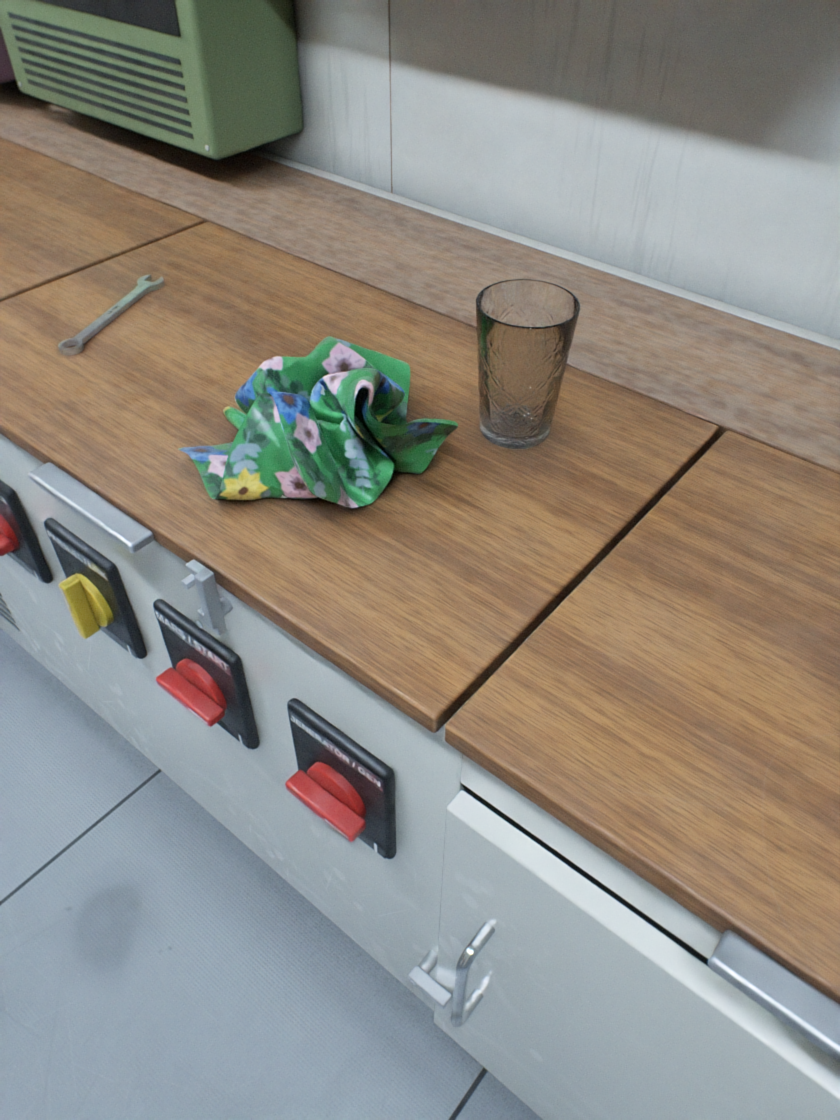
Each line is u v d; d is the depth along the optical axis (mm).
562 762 484
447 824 561
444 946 702
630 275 945
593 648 546
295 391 683
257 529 626
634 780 476
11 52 1218
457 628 557
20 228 1014
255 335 835
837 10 701
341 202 1088
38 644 1174
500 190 1007
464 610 569
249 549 610
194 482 665
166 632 743
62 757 1192
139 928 1020
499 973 653
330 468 609
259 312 870
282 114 1107
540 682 525
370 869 776
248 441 612
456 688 521
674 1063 537
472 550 612
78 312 864
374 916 850
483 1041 779
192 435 711
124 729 1118
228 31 991
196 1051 924
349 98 1076
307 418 604
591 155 909
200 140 1058
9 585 1090
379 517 637
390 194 1110
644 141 864
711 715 509
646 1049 553
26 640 1212
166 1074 907
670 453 702
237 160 1196
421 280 928
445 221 1048
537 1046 689
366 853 759
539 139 938
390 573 594
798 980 404
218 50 992
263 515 637
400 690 519
